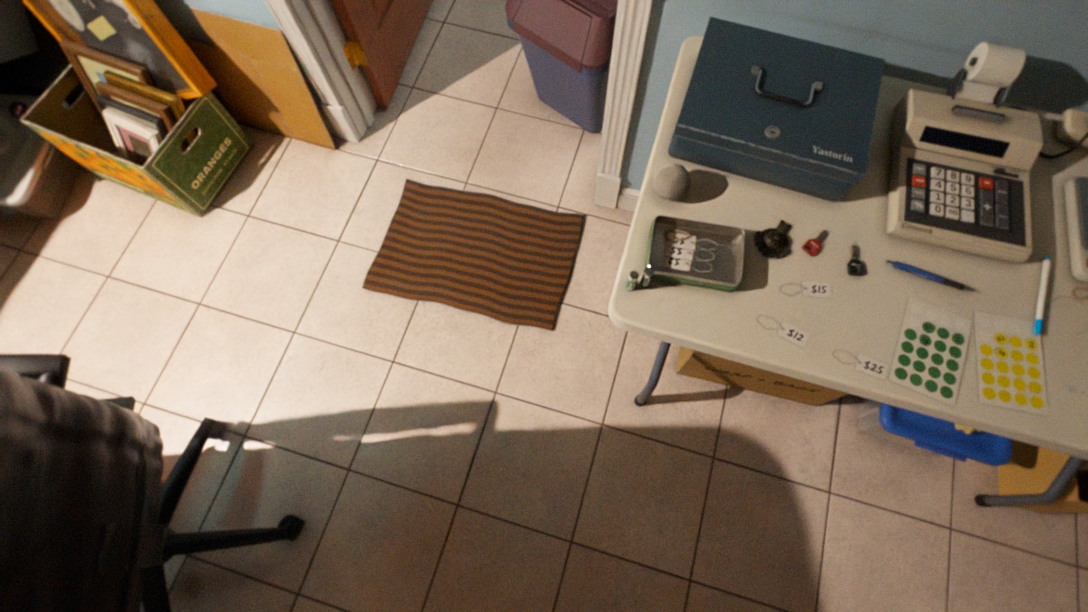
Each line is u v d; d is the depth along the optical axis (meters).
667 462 1.513
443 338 1.637
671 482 1.495
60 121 1.673
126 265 1.722
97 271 1.714
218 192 1.801
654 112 1.366
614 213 1.781
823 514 1.466
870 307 0.882
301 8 1.423
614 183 1.652
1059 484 1.246
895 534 1.449
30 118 1.597
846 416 1.555
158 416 1.559
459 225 1.761
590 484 1.493
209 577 1.417
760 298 0.887
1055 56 0.958
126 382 1.593
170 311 1.668
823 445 1.528
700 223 0.907
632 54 1.204
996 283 0.896
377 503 1.478
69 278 1.706
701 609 1.389
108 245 1.746
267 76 1.640
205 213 1.785
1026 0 0.890
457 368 1.605
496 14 2.077
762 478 1.498
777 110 0.905
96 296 1.688
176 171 1.623
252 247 1.742
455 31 2.048
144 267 1.719
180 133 1.590
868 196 0.952
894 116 0.998
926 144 0.942
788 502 1.476
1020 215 0.899
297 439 1.536
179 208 1.777
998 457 1.313
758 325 0.872
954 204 0.902
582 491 1.487
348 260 1.726
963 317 0.874
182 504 1.478
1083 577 1.412
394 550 1.438
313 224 1.770
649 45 1.186
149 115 1.597
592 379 1.593
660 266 0.904
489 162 1.849
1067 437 0.811
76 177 1.833
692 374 1.565
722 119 0.899
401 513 1.469
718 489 1.488
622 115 1.388
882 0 0.956
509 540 1.445
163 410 1.567
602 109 1.752
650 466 1.509
